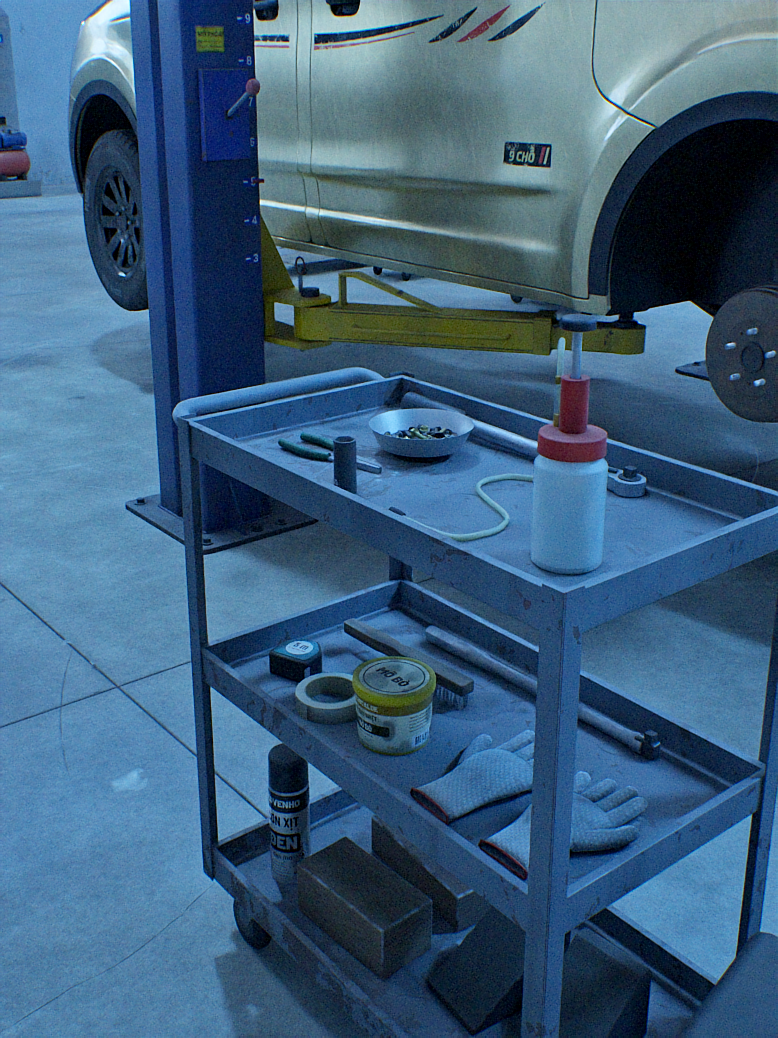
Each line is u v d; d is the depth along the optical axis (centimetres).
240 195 333.2
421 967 167.4
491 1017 156.4
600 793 144.4
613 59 275.8
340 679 170.2
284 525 360.4
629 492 146.5
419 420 169.1
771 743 141.8
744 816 142.9
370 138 348.2
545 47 290.4
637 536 134.8
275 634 183.7
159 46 324.0
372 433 172.7
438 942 172.2
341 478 146.9
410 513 141.9
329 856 177.4
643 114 269.7
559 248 301.7
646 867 131.3
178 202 328.3
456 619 188.1
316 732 153.1
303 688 167.2
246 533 353.0
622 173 277.8
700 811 136.7
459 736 159.9
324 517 140.1
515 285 320.1
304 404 176.2
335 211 373.8
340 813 201.9
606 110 279.3
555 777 115.5
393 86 335.3
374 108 343.8
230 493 354.8
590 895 125.5
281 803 180.0
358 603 193.3
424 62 323.7
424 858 180.3
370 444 167.7
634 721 160.9
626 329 320.4
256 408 170.9
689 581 122.6
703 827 137.2
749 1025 121.7
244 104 324.0
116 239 513.3
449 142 322.3
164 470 368.5
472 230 325.6
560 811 117.4
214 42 316.5
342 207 370.4
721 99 253.6
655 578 118.6
